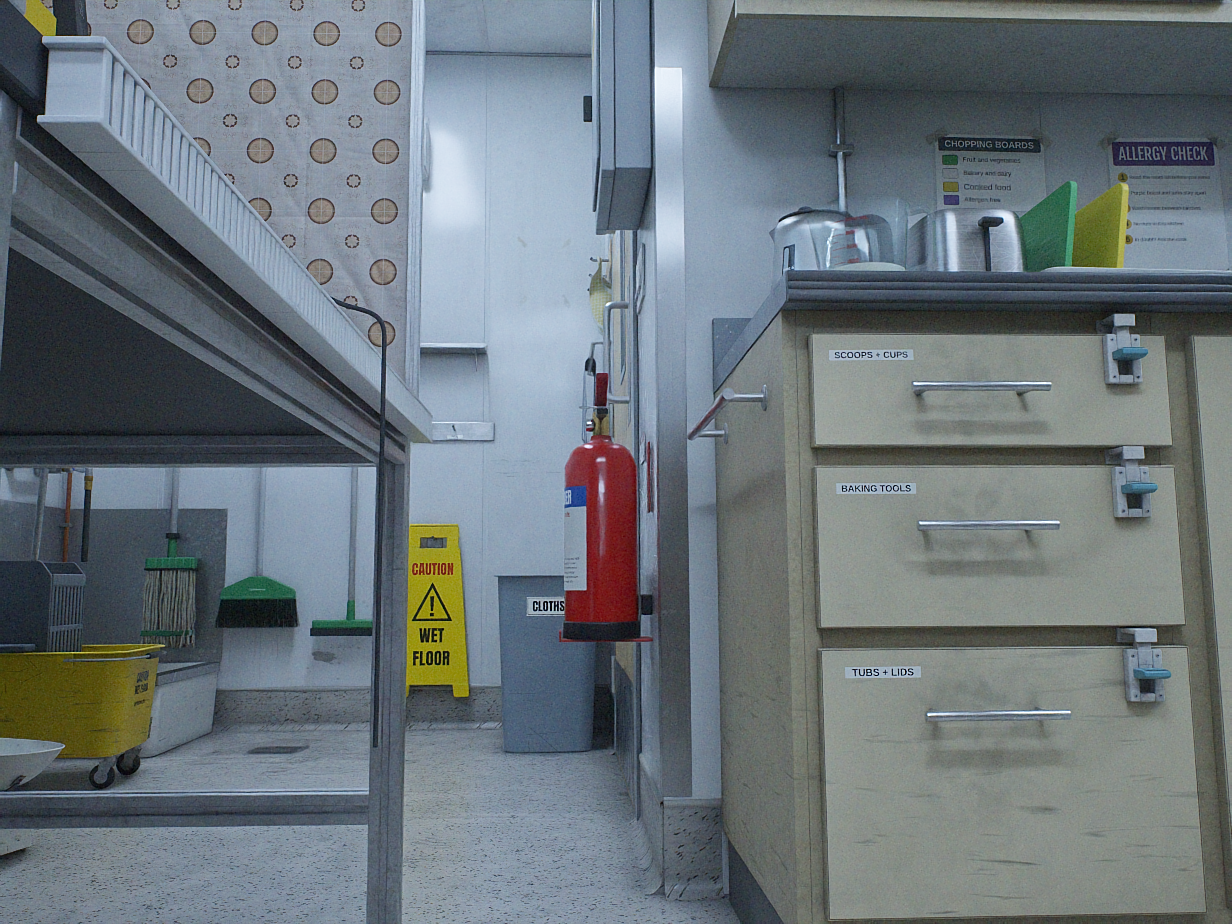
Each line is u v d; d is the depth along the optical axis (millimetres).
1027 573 1259
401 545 1588
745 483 1561
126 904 1742
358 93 1733
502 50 4157
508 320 4056
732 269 1922
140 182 566
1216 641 1259
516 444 3997
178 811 1541
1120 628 1271
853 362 1282
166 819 1529
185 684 3484
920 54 1840
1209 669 1270
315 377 1074
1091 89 1975
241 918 1665
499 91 4171
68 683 2704
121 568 3871
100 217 604
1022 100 1988
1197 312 1330
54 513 3813
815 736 1243
